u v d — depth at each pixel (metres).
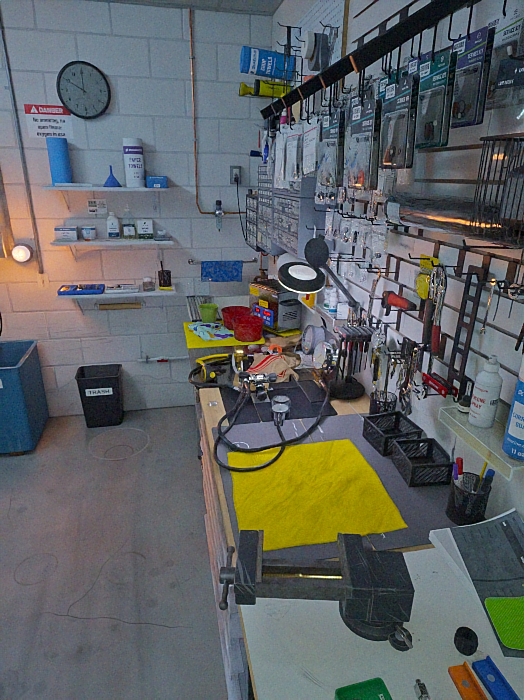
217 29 2.768
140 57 2.739
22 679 1.661
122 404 3.507
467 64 0.904
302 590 0.837
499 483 1.086
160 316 3.323
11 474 2.776
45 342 3.221
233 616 1.169
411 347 1.287
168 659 1.734
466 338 1.095
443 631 0.854
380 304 1.587
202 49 2.789
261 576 0.805
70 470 2.819
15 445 2.909
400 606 0.822
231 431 1.498
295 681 0.767
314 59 1.894
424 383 1.278
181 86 2.836
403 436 1.370
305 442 1.442
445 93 0.868
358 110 0.918
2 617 1.889
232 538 1.064
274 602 0.906
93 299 3.182
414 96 0.871
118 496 2.599
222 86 2.881
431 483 1.244
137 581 2.061
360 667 0.790
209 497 1.596
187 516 2.454
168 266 3.208
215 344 2.324
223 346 2.305
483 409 0.994
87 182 2.917
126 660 1.729
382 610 0.828
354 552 0.861
